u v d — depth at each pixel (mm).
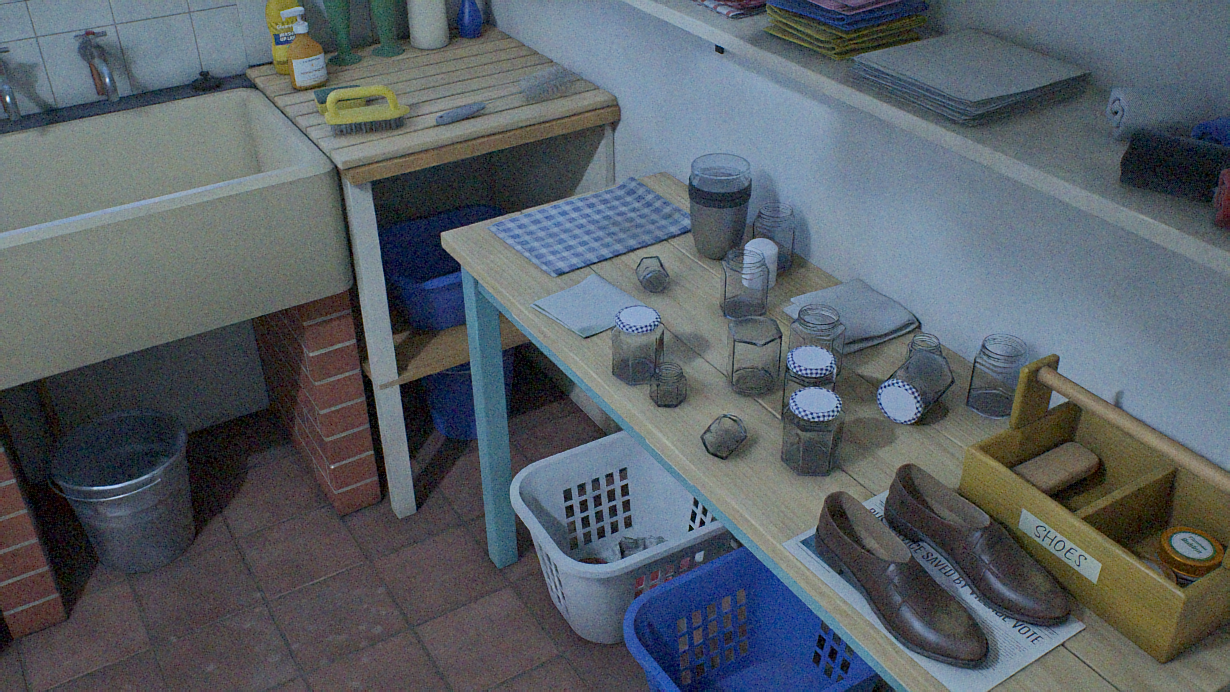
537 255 2011
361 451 2598
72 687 2252
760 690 2213
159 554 2505
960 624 1237
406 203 2964
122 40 2418
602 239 2063
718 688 2218
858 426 1597
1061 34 1428
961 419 1607
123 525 2419
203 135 2481
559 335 1806
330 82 2489
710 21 1644
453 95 2426
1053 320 1574
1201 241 1068
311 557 2545
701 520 2631
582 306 1871
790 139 1950
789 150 1961
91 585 2484
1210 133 1177
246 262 2162
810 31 1508
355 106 2342
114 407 2799
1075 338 1551
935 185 1690
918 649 1243
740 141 2076
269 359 2825
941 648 1229
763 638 2249
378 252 2291
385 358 2417
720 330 1811
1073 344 1557
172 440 2574
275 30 2474
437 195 3001
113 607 2429
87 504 2380
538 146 2748
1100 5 1370
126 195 2454
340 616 2396
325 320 2392
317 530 2619
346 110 2253
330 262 2256
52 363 2056
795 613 2221
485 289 2092
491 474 2359
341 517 2658
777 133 1976
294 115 2335
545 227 2106
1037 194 1533
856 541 1365
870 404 1640
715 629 2350
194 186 2522
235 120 2502
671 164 2301
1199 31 1275
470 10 2689
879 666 1349
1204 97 1235
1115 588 1260
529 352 3189
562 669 2268
